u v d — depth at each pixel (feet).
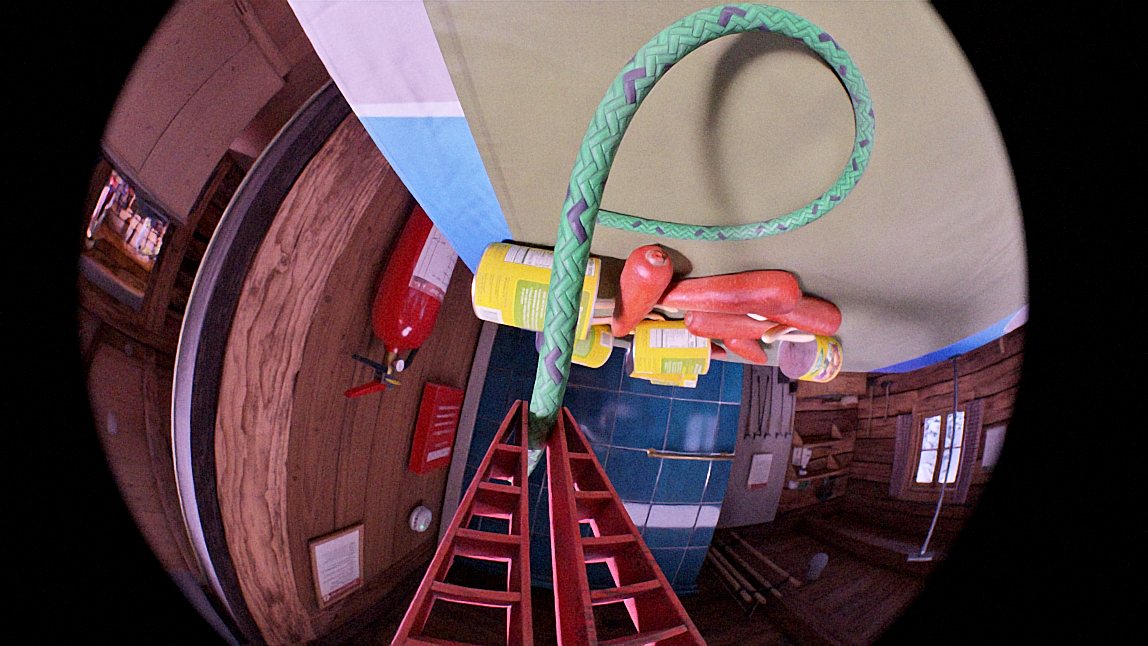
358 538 1.327
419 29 0.250
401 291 1.562
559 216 0.674
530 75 0.329
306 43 1.693
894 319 0.584
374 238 1.698
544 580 2.322
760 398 5.606
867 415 4.173
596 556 0.182
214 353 0.566
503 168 0.543
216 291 0.584
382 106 0.396
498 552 0.165
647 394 3.233
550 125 0.419
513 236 0.814
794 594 1.185
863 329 0.776
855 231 0.370
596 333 1.358
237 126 1.535
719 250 0.638
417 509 2.221
